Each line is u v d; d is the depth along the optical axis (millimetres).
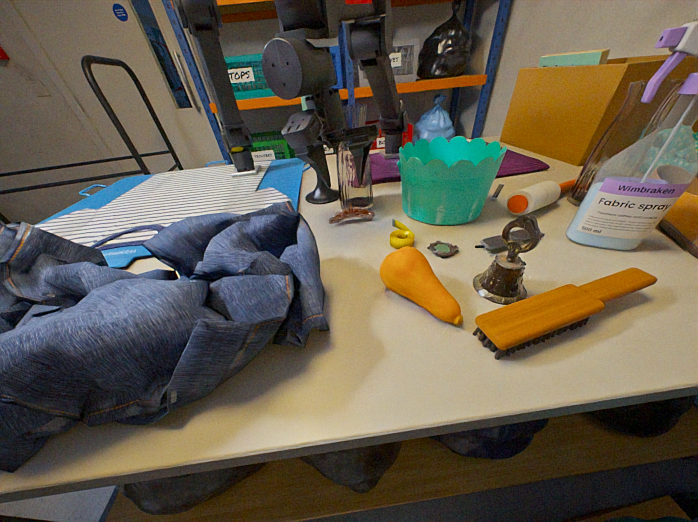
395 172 702
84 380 202
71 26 1497
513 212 467
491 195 566
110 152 1928
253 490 687
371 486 639
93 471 208
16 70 1590
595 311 258
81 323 188
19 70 1591
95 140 1859
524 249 282
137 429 231
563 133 686
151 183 813
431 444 738
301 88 310
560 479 798
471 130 1876
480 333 281
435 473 685
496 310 266
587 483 786
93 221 599
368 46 497
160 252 318
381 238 459
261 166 870
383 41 483
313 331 304
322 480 692
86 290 261
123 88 1703
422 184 443
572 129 661
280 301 236
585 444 708
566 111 669
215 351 212
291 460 735
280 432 219
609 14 919
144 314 203
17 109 1711
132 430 231
